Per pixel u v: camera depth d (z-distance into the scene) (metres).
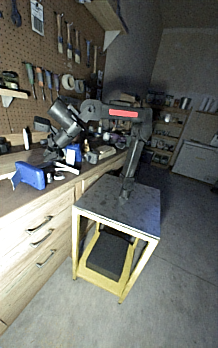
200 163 3.073
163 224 1.736
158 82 3.335
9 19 0.656
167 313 0.920
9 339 0.698
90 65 1.292
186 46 2.835
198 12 2.256
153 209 0.677
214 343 0.811
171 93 3.309
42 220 0.590
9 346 0.676
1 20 0.632
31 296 0.726
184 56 2.918
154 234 0.530
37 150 0.863
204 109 3.015
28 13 0.715
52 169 0.666
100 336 0.771
